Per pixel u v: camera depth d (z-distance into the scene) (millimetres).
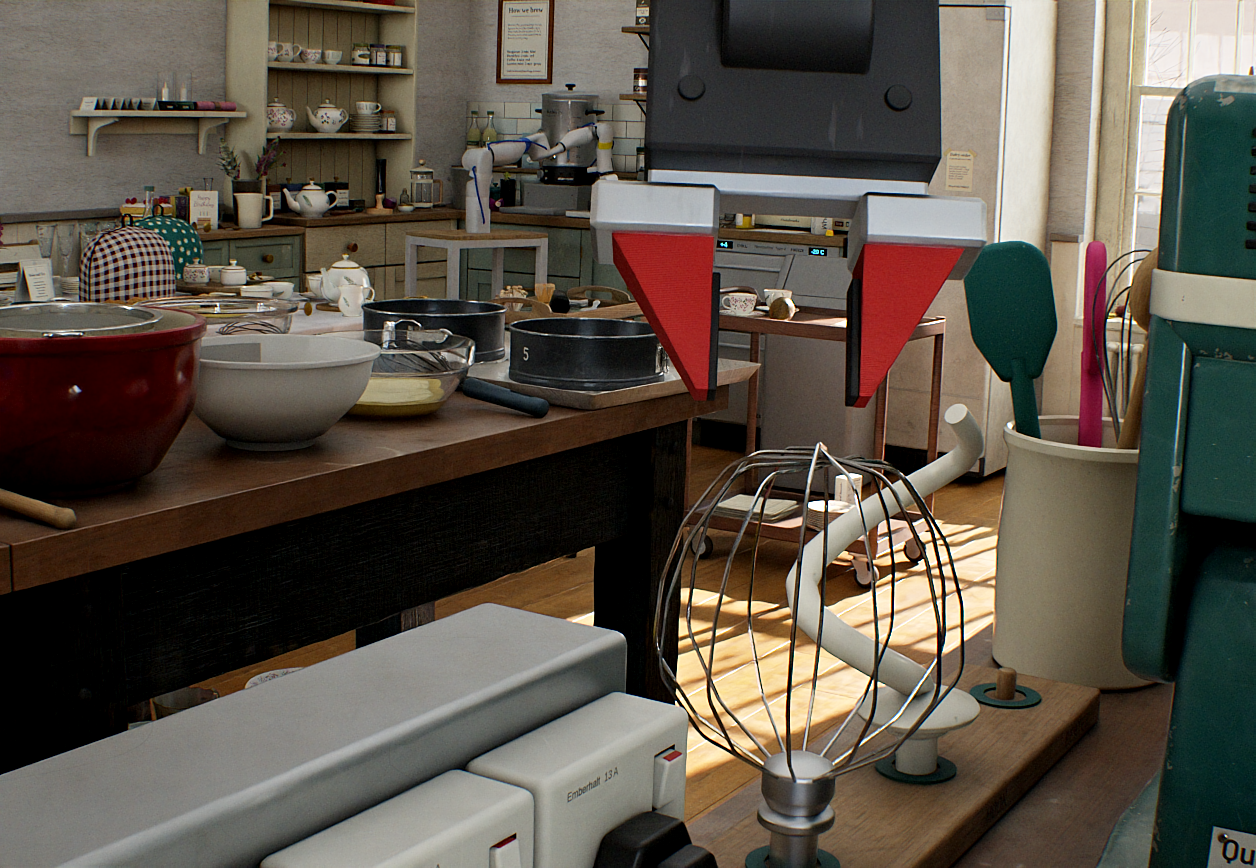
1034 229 6445
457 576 1892
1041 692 955
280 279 6433
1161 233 543
